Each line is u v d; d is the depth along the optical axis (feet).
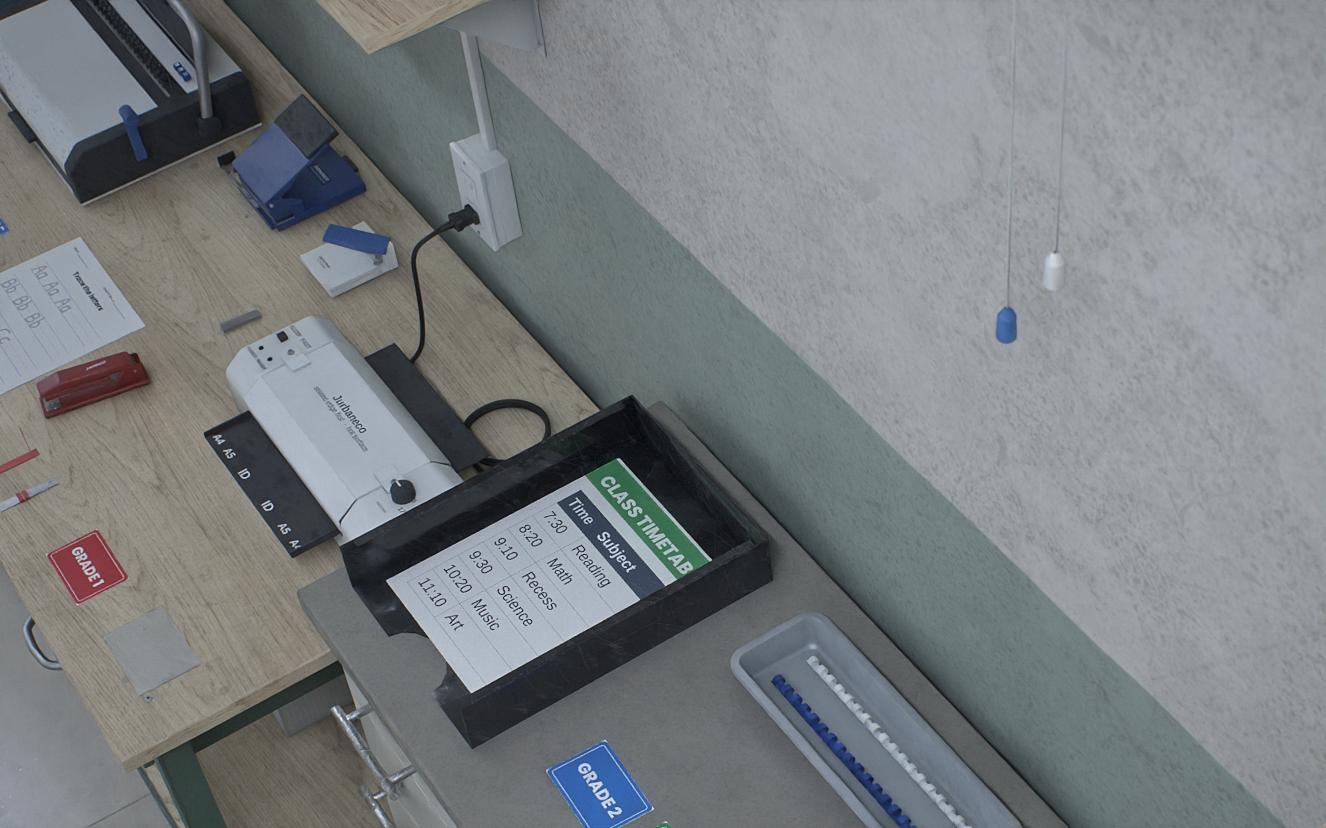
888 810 6.702
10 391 9.090
